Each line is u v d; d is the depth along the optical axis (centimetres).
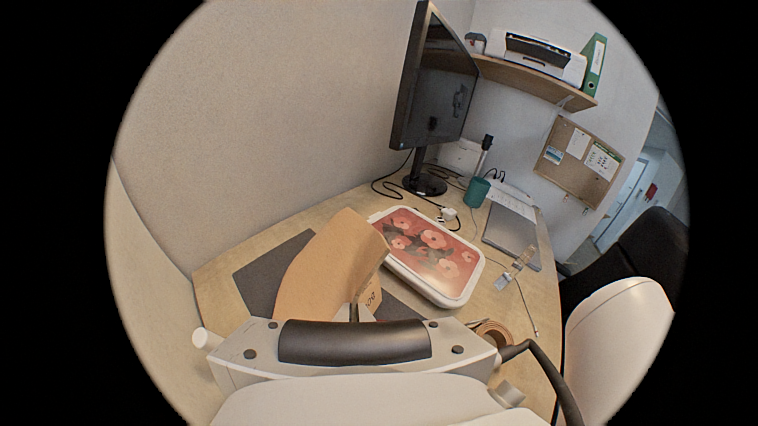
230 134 20.3
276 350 5.3
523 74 42.5
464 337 7.8
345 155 48.6
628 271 20.9
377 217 40.3
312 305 15.4
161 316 7.1
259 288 24.1
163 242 14.2
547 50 24.9
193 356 8.8
